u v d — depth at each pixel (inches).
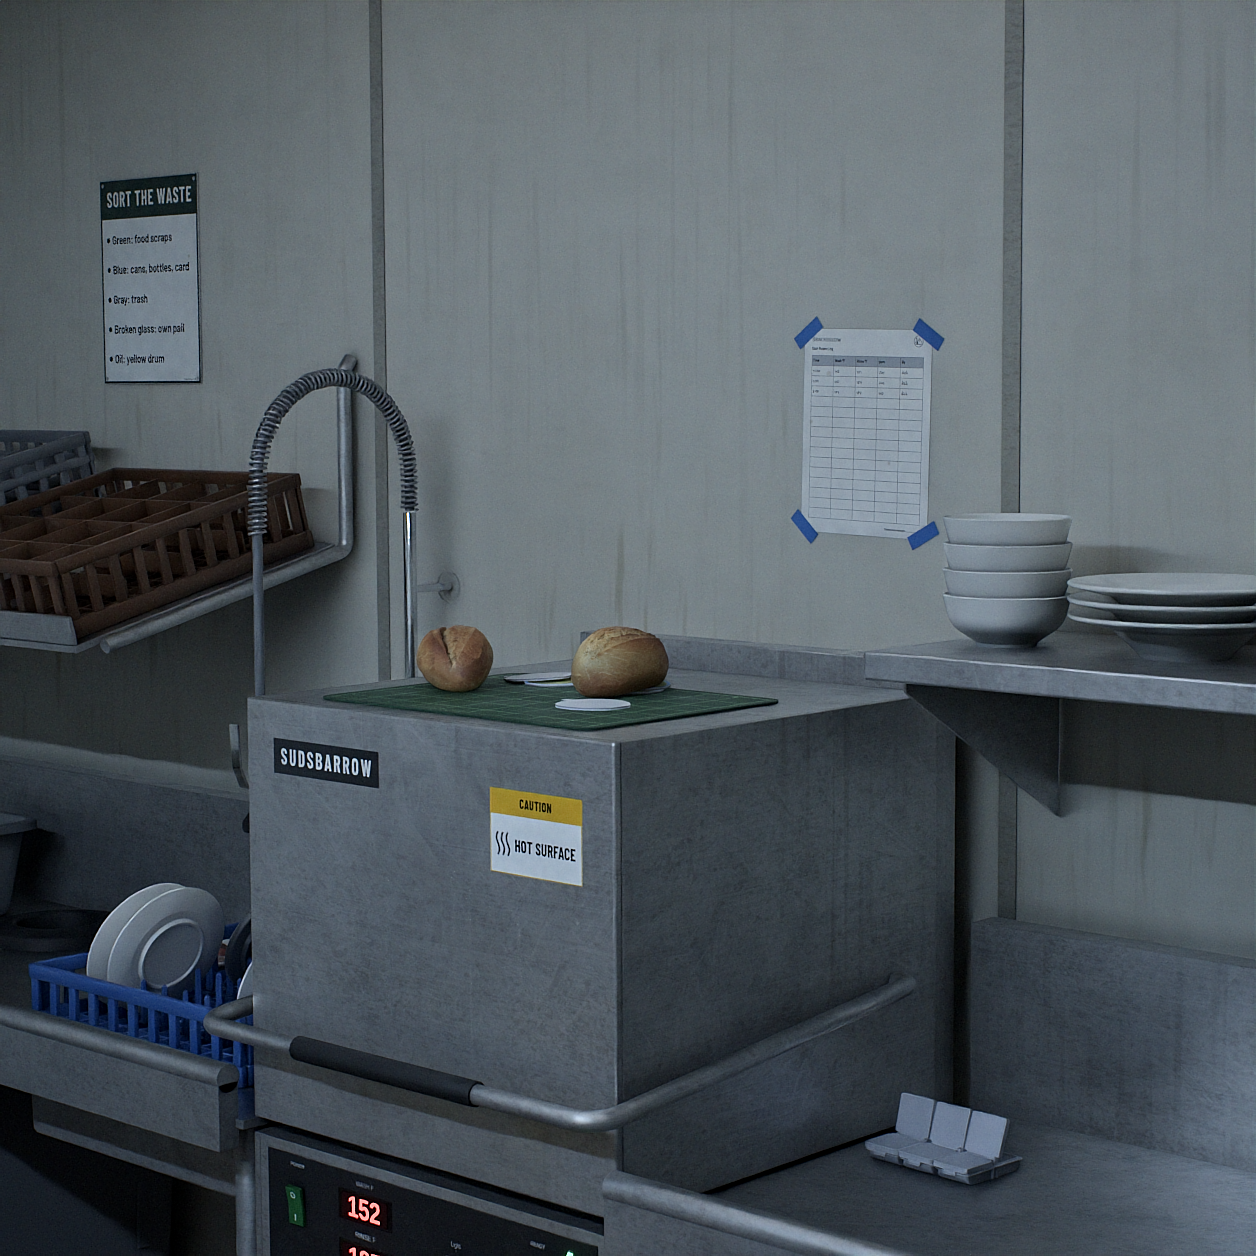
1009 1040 134.37
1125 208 128.54
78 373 188.45
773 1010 124.96
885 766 130.26
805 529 143.67
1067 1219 118.36
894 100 137.56
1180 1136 127.83
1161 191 127.10
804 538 143.82
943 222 135.99
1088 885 132.84
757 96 143.84
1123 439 129.56
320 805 129.71
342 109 167.09
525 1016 120.81
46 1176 174.27
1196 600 115.74
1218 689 110.76
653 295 150.11
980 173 134.20
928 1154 125.20
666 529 150.73
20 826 184.92
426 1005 125.42
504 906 121.24
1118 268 129.05
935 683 120.82
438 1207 125.76
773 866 124.32
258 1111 134.84
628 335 151.66
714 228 146.63
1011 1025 134.21
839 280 140.89
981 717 128.05
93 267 186.31
